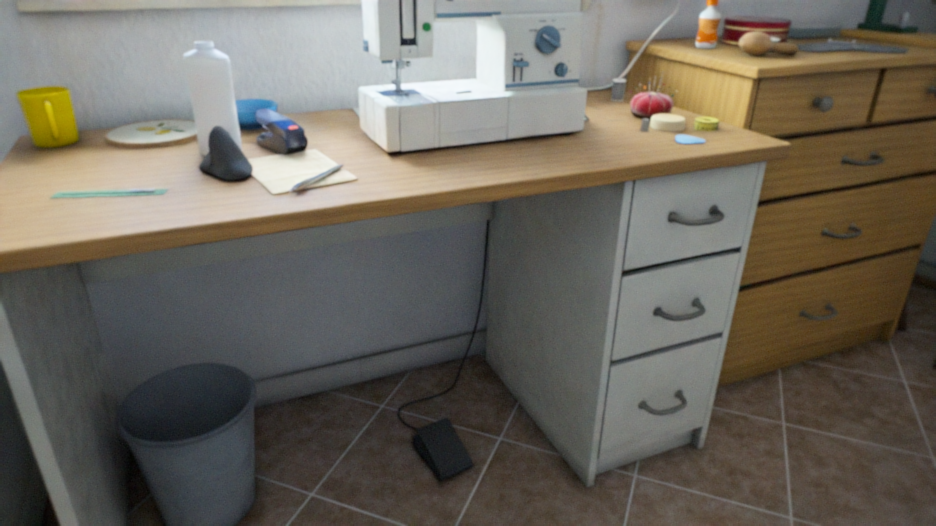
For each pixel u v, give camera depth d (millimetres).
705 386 1424
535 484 1412
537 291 1467
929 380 1770
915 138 1592
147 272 1336
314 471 1440
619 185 1116
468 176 994
